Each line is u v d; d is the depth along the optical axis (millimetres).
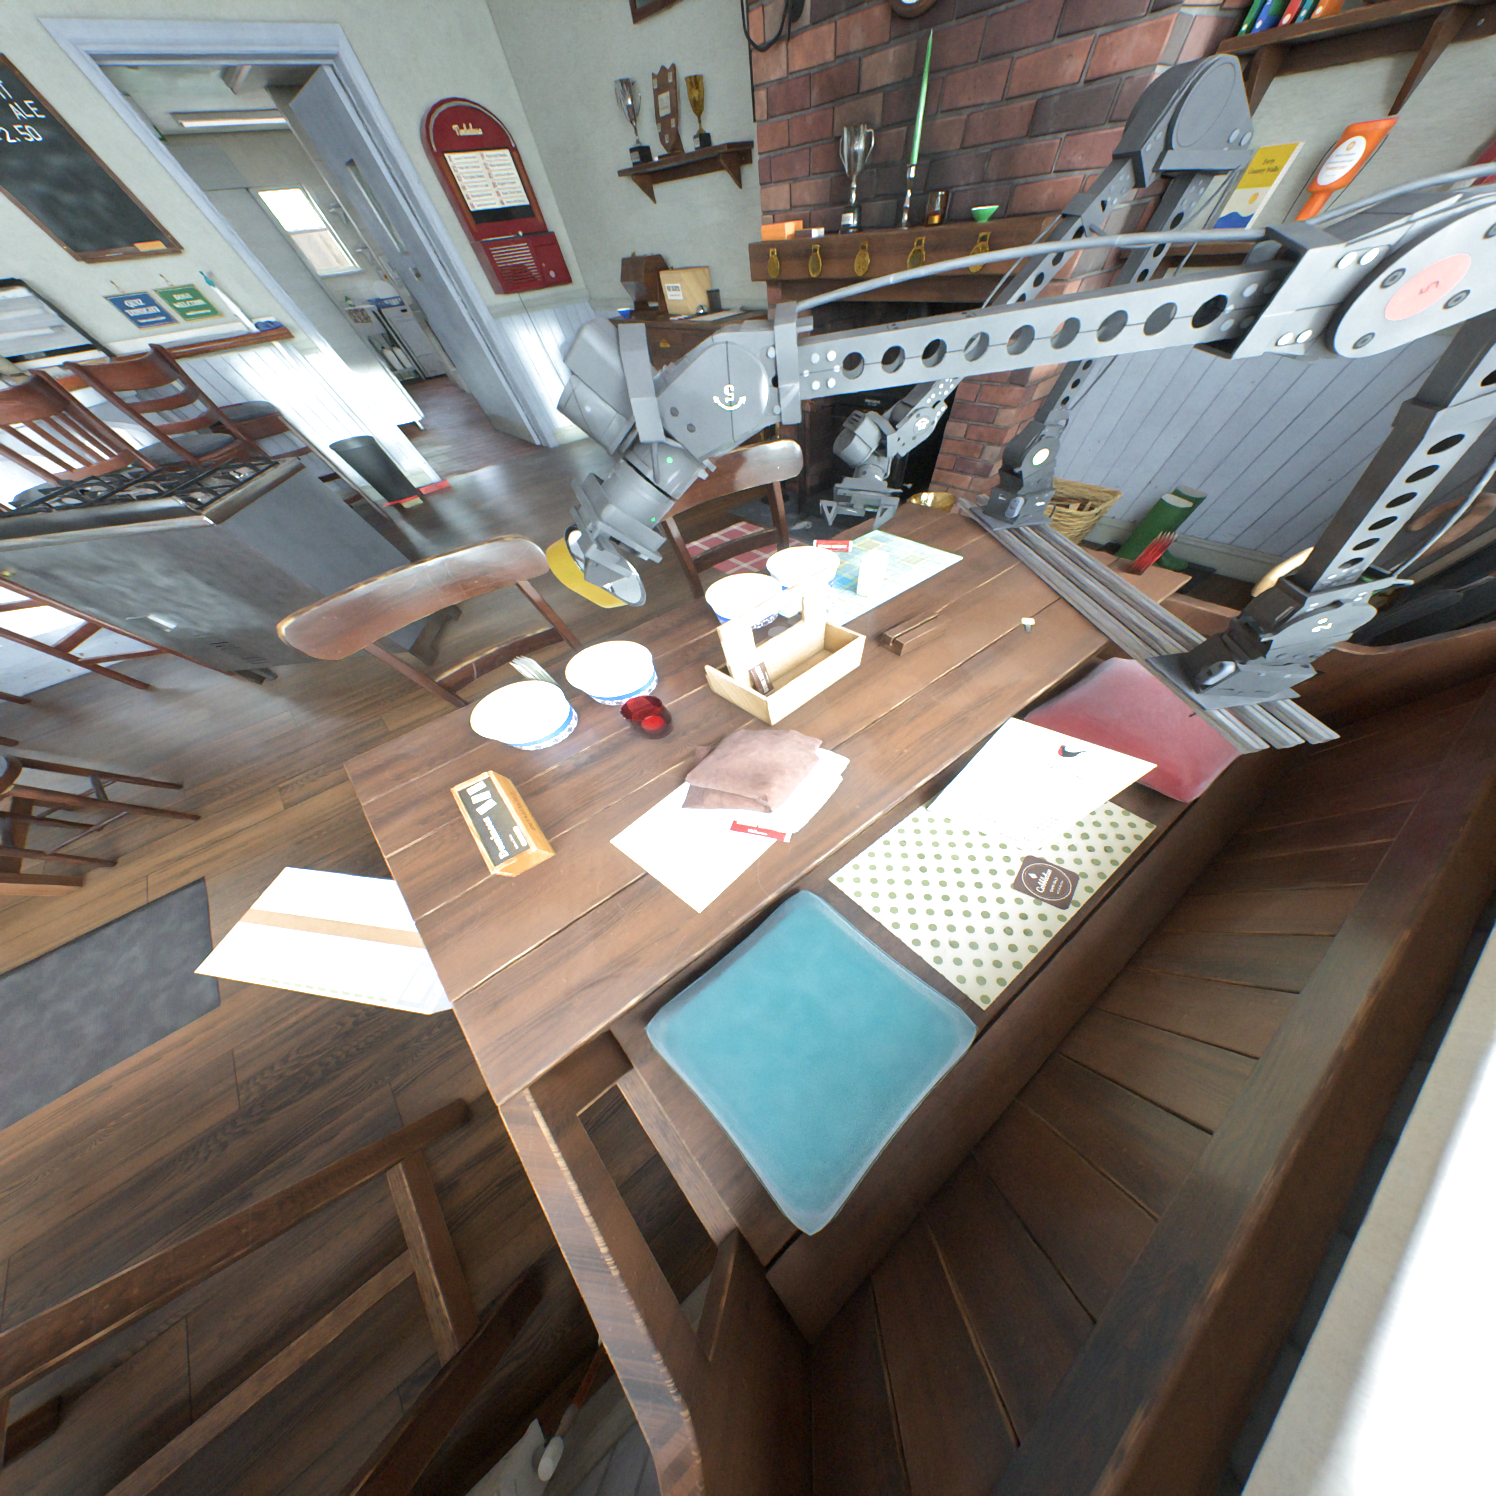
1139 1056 481
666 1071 611
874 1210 511
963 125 1226
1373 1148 300
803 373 283
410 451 3285
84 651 2115
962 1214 464
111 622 1555
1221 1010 458
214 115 4025
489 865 501
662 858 532
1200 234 238
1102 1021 573
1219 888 646
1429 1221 224
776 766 530
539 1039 423
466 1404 591
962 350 268
